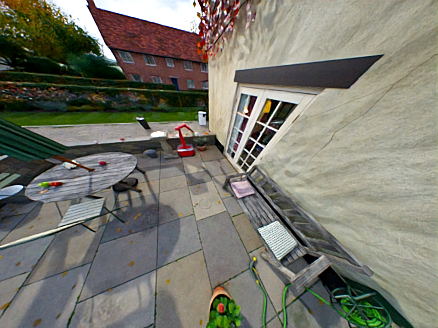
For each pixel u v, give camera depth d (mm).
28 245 1187
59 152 995
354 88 542
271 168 1311
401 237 553
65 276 1029
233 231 1450
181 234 1377
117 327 841
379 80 473
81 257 1141
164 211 1599
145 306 927
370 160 568
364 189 623
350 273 842
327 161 749
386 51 438
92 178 1278
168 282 1045
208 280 1075
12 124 772
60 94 4703
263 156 1424
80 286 988
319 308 986
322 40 592
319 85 661
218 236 1390
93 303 920
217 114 2421
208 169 2443
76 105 4922
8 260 1085
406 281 585
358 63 508
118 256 1168
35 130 3168
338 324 925
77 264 1098
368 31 461
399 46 412
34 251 1152
